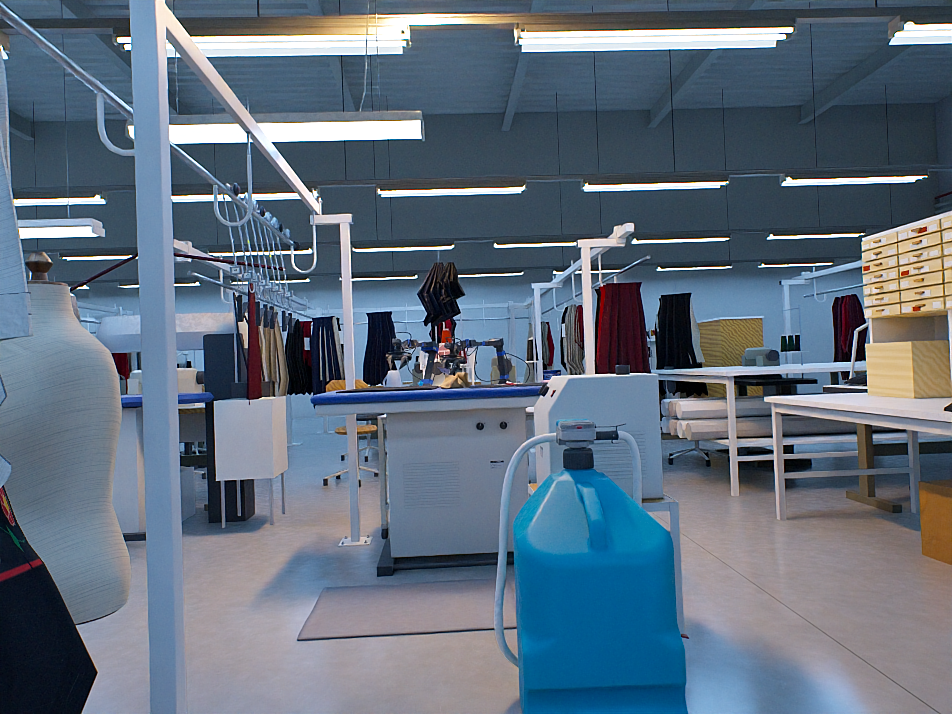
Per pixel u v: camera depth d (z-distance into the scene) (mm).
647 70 13685
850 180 7686
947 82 15085
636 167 15801
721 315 15827
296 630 2773
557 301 15653
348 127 3070
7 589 971
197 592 3310
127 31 3778
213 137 3089
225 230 15331
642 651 1823
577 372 8086
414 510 3595
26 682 953
